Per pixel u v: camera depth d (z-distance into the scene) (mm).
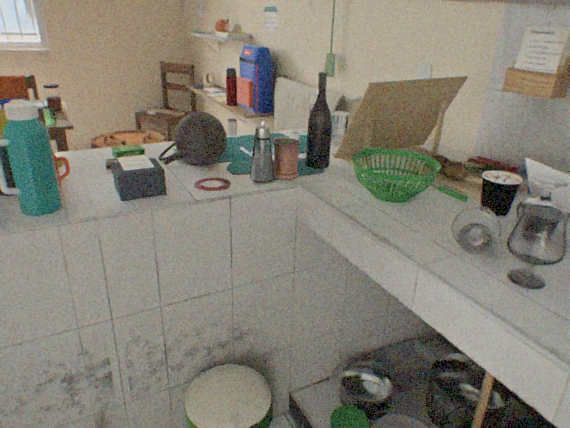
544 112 1381
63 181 1296
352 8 2111
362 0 2039
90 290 1152
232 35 3072
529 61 1345
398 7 1849
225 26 3288
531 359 719
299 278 1473
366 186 1199
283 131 1903
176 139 1395
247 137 1786
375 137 1545
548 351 692
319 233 1258
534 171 1049
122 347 1259
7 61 3910
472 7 1543
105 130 4482
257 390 1298
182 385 1412
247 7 3121
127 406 1344
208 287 1318
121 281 1182
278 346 1547
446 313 868
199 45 4172
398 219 1118
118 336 1240
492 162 1544
